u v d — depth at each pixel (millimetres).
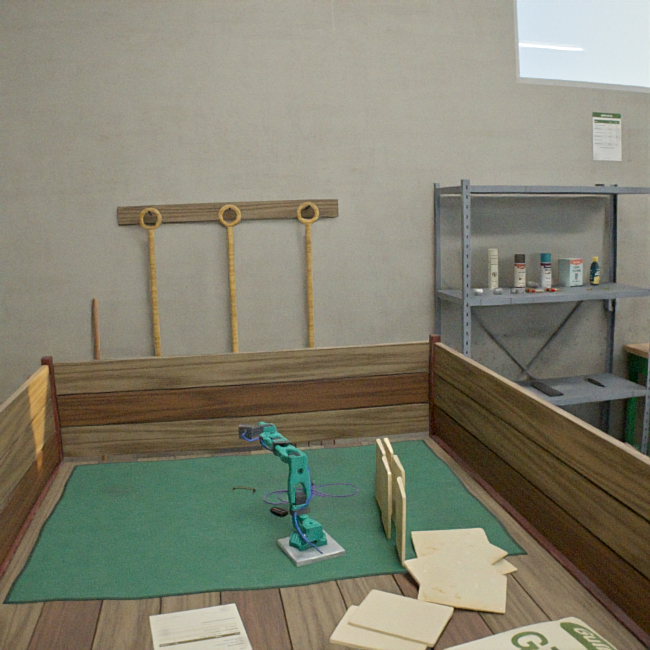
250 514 2079
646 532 1325
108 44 3375
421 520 2000
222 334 3703
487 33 3703
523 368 4038
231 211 3593
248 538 1917
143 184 3516
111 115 3434
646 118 3947
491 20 3695
